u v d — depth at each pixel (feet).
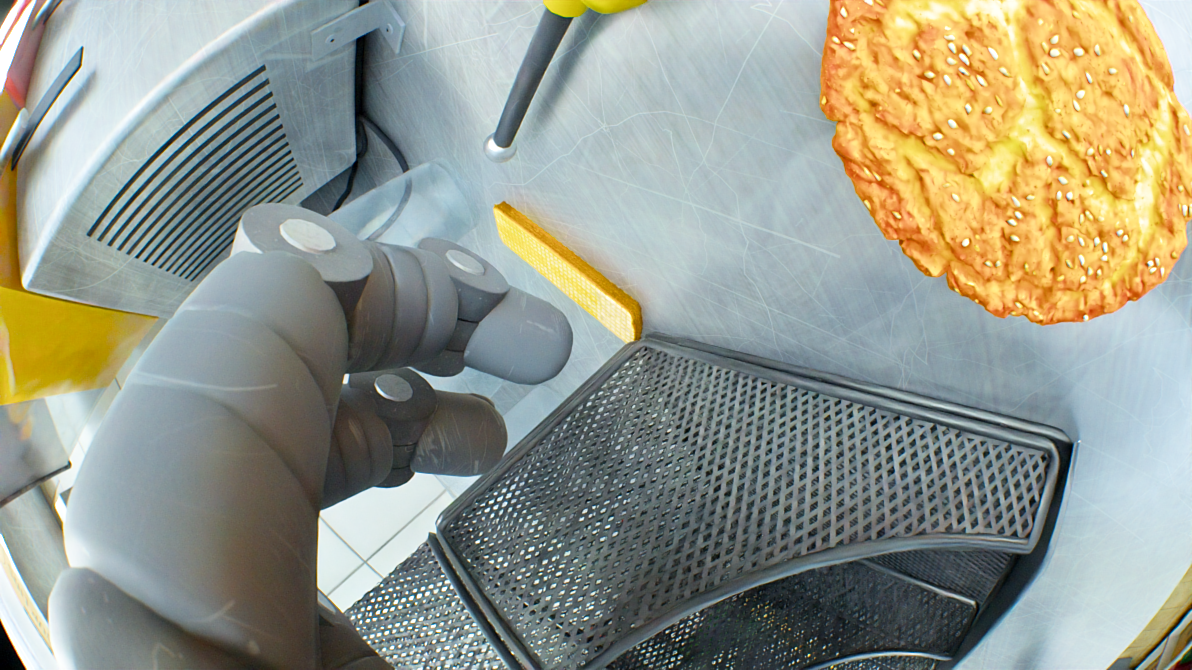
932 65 0.192
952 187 0.234
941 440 0.356
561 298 0.927
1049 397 0.272
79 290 0.375
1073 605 0.299
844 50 0.235
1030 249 0.207
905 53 0.202
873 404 0.432
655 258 0.609
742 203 0.439
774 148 0.369
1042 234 0.196
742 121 0.373
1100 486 0.237
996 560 0.415
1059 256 0.188
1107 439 0.220
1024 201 0.192
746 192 0.426
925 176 0.245
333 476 0.209
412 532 1.574
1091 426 0.236
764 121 0.357
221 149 0.626
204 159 0.592
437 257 0.252
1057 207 0.173
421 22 0.611
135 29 0.251
